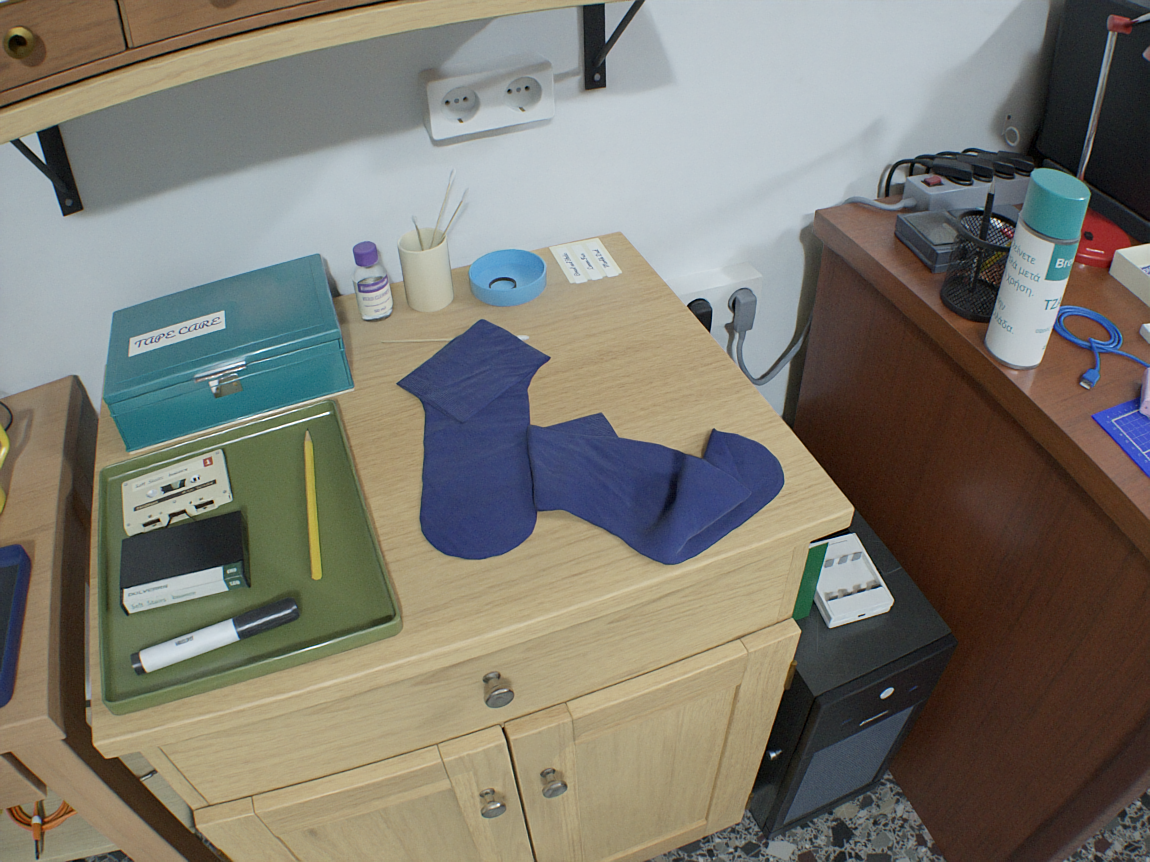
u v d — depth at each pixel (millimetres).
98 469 733
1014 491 856
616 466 719
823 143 1065
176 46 459
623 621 715
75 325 829
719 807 1074
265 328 760
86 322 833
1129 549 705
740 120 999
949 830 1114
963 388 900
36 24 407
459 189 923
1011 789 953
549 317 888
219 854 695
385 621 609
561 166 953
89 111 453
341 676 577
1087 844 1117
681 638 770
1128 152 990
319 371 778
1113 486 697
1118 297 921
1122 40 924
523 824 877
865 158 1107
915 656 938
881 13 963
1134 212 1030
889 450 1072
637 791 948
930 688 1011
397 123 846
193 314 783
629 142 964
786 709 994
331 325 761
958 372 901
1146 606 693
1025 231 732
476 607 622
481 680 693
